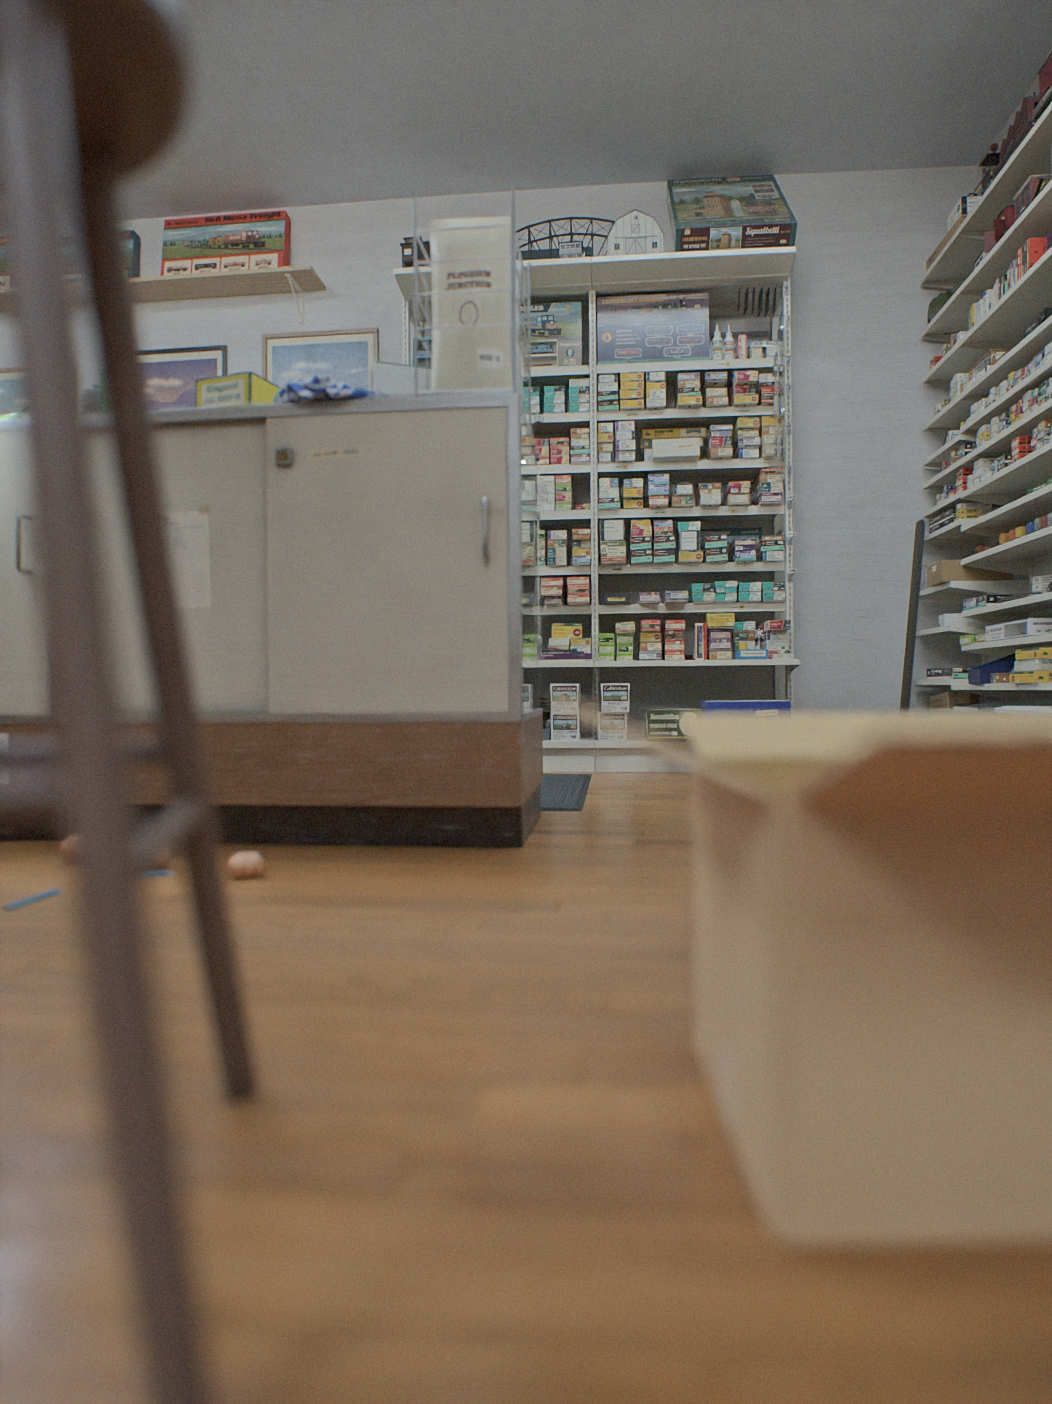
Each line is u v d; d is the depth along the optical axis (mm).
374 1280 479
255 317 4075
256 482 1853
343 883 1491
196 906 667
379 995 940
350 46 3014
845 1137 501
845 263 3793
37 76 408
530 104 3340
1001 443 3073
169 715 641
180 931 1193
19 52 404
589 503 3929
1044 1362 410
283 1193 565
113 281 591
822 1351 422
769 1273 482
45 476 388
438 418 1792
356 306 4024
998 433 3048
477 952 1093
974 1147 499
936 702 3540
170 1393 360
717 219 3362
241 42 2982
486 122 3447
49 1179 579
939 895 497
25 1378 405
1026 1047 497
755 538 3790
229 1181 579
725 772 507
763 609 3590
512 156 3676
